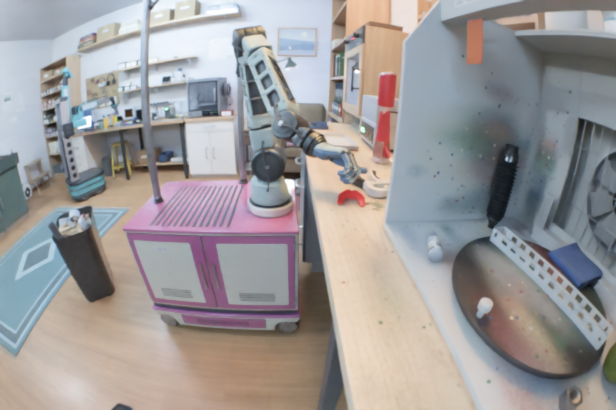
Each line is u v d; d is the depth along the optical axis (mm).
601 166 274
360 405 190
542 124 411
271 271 998
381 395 199
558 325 191
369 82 1246
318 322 1267
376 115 1004
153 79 3022
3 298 767
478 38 275
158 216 968
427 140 434
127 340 969
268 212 998
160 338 1041
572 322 185
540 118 414
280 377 952
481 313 234
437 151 444
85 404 544
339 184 708
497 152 452
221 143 2947
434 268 368
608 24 128
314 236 1532
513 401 145
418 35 355
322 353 1085
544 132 408
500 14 224
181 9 2472
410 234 460
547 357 158
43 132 2672
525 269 297
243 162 1288
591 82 241
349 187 691
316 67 3199
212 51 2975
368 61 1198
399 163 449
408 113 412
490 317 234
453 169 462
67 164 2077
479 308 233
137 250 907
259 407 802
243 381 912
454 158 452
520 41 348
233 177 3165
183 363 941
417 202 485
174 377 858
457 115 417
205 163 3030
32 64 1982
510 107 411
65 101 1830
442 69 380
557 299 224
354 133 1429
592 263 255
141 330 1055
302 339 1161
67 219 1057
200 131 2862
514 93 398
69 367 672
